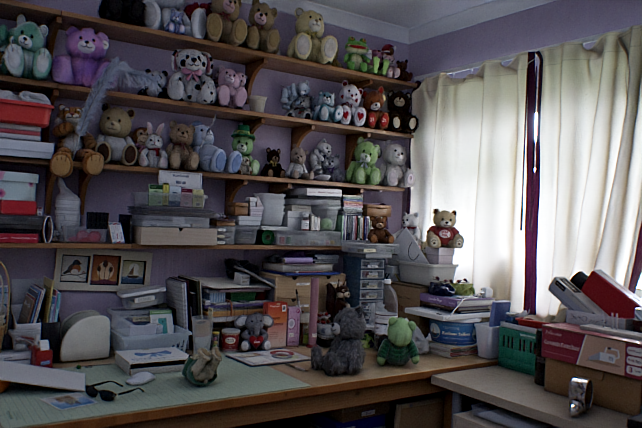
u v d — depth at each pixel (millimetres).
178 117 2900
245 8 3082
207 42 2738
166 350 2470
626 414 2102
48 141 2587
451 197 3219
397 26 3590
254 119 2985
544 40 2910
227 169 2746
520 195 2850
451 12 3331
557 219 2656
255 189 3134
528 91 2827
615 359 2119
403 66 3384
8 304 2271
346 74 3197
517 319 2675
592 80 2612
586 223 2544
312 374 2387
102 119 2551
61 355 2403
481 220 2997
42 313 2483
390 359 2577
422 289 3003
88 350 2455
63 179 2623
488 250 2987
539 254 2768
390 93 3456
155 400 1971
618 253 2499
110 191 2733
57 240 2459
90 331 2458
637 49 2399
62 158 2342
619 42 2438
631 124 2407
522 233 2847
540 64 2800
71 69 2436
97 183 2701
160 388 2105
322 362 2457
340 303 2989
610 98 2500
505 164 2976
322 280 3060
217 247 2784
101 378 2198
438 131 3252
